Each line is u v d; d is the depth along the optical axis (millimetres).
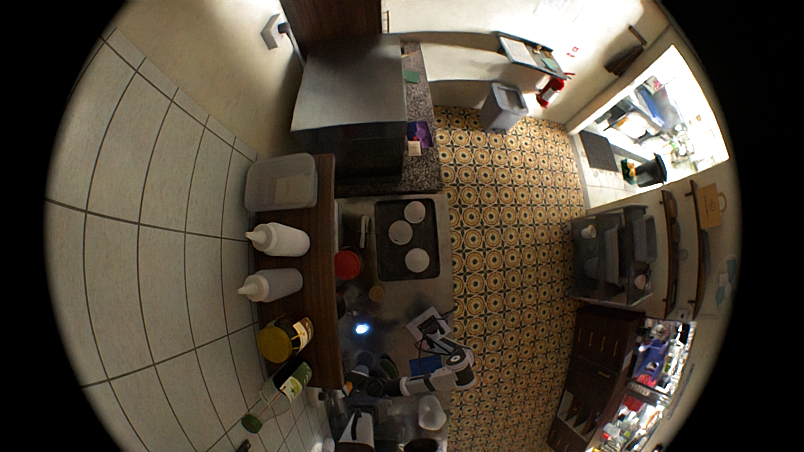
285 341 315
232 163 377
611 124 1836
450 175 1924
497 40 1090
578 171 1952
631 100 1186
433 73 1551
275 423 371
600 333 1255
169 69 144
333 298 453
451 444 1553
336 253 896
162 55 113
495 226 1865
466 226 1864
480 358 1706
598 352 1209
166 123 177
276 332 317
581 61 986
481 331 1742
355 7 480
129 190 127
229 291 355
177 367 167
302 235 432
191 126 237
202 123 264
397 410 838
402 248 940
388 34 581
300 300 450
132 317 113
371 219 959
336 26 557
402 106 533
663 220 777
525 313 1757
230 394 266
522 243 1844
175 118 194
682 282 496
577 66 1064
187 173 247
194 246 269
